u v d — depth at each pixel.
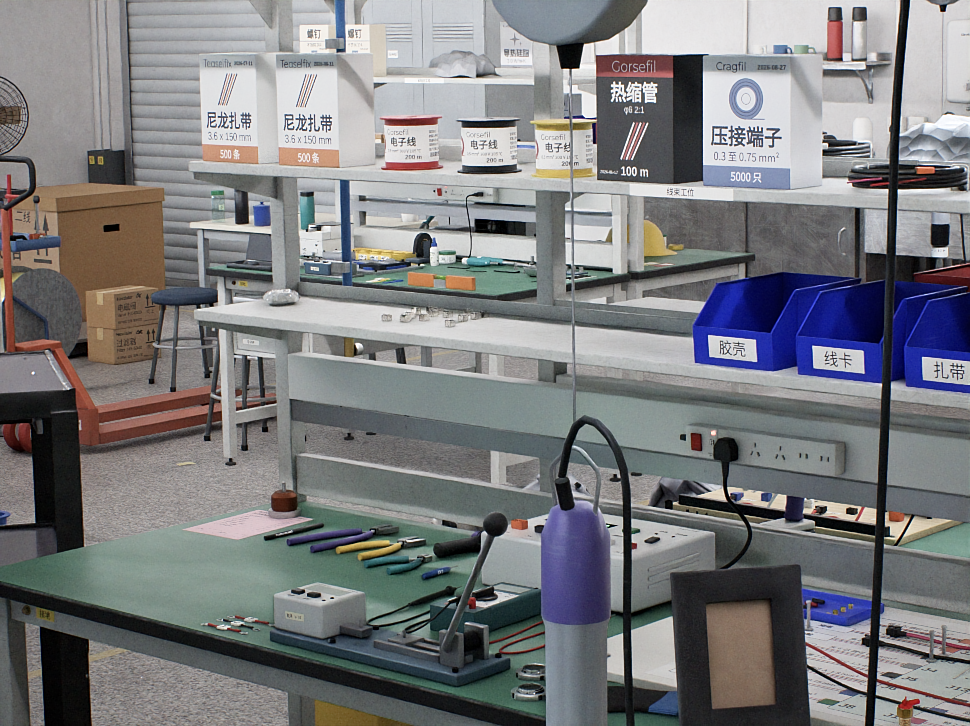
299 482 4.647
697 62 3.649
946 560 3.684
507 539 3.904
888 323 1.087
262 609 3.850
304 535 4.379
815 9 11.547
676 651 3.118
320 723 5.184
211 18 14.403
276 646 3.627
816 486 3.813
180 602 3.904
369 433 9.707
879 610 1.112
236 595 3.944
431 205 9.157
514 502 4.270
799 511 4.274
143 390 10.934
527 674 3.428
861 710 3.199
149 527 8.069
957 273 3.868
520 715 3.278
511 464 8.230
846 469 3.759
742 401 4.012
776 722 3.127
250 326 4.545
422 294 4.383
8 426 9.408
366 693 3.537
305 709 4.702
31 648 6.569
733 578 3.132
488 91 12.456
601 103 3.718
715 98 3.562
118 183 15.128
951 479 3.631
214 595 3.946
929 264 11.254
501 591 3.774
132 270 13.578
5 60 14.777
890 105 11.334
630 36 8.516
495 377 4.269
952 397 3.334
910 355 3.392
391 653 3.513
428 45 12.664
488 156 3.913
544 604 1.234
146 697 6.087
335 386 4.520
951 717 3.153
